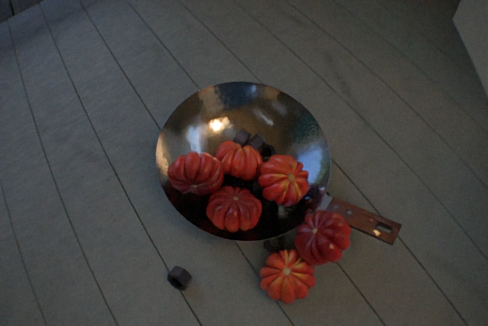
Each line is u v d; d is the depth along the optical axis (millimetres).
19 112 829
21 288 608
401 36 913
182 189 612
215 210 579
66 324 576
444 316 556
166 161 652
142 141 763
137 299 600
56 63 909
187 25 952
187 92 827
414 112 779
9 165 750
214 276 618
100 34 959
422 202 668
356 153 729
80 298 601
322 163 669
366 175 703
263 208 669
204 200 662
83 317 584
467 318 548
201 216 628
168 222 670
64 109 822
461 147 728
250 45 899
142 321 581
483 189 674
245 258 632
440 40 908
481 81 827
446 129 753
